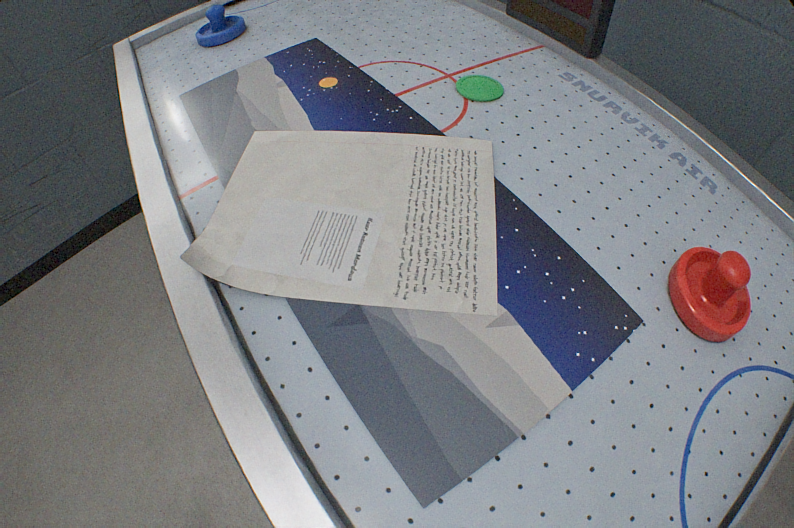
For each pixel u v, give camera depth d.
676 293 0.314
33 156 1.001
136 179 0.401
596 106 0.483
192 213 0.396
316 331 0.320
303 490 0.237
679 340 0.305
